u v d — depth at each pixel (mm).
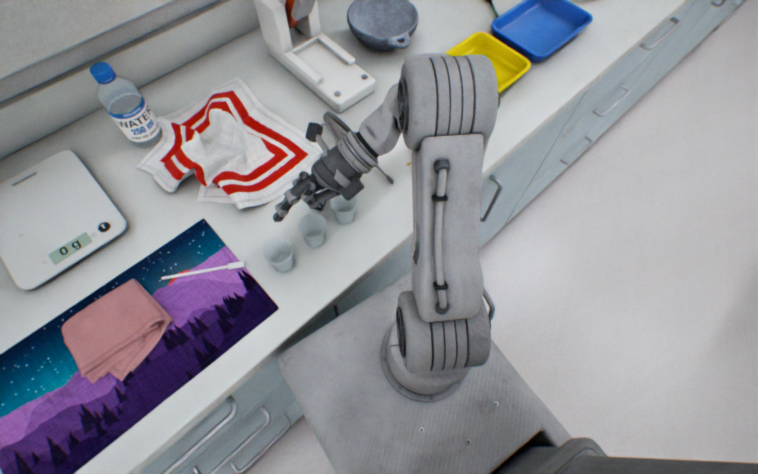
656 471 280
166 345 580
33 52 624
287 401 974
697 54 2267
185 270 633
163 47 787
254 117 756
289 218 682
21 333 583
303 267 642
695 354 1496
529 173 1200
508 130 785
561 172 1864
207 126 767
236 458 1003
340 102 769
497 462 509
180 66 837
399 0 868
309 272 639
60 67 706
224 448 851
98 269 631
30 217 650
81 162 702
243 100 800
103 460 514
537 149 1045
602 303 1578
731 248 1705
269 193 702
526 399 547
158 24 772
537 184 1470
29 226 642
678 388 1439
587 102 1091
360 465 504
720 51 2284
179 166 673
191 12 800
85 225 646
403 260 844
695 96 2114
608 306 1573
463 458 509
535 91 836
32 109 702
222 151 741
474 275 361
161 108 787
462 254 358
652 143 1959
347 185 560
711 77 2184
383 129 536
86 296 611
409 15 867
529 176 1235
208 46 851
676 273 1645
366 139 538
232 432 809
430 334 392
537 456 482
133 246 651
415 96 304
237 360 574
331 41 830
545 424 533
